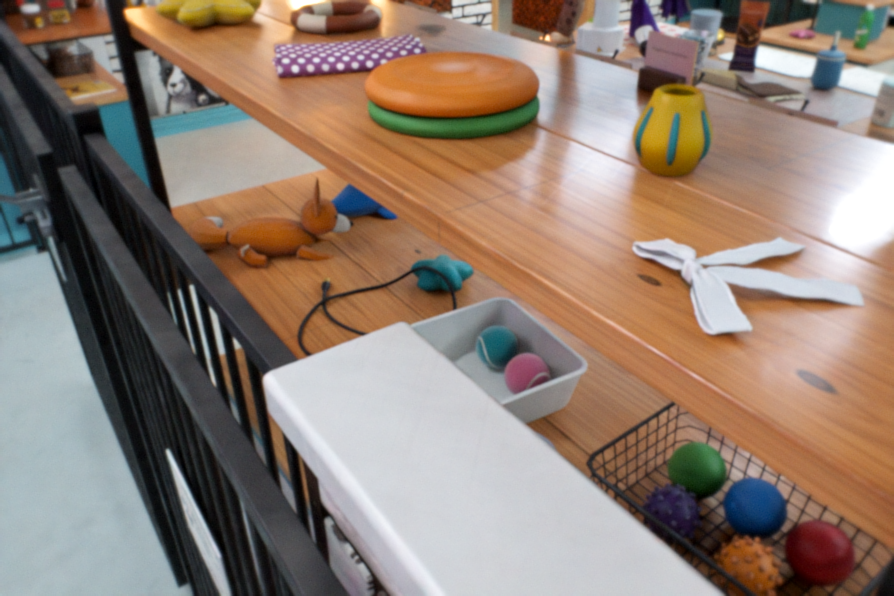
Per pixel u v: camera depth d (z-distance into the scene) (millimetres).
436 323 1035
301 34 1131
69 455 2181
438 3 5266
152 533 1931
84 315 1624
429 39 1093
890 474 342
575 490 428
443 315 1040
